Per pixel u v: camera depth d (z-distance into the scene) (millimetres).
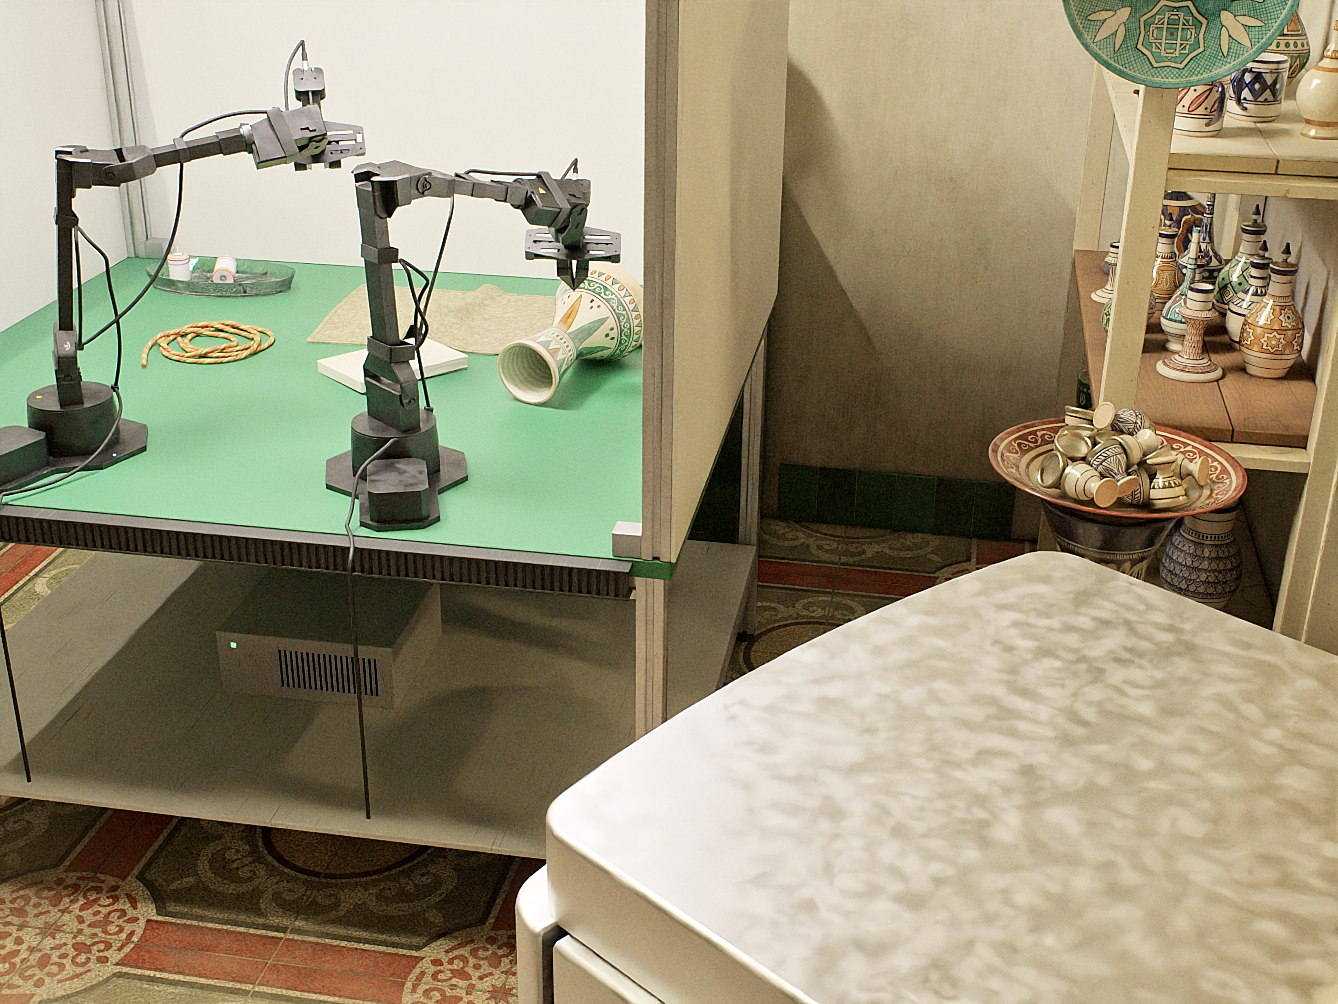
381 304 2289
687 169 1993
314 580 2990
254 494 2344
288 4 3170
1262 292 2632
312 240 3363
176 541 2251
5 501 2311
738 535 3691
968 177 3657
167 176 3359
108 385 2731
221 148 2383
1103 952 1157
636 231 3238
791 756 1377
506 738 2744
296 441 2524
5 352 2870
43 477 2381
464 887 2752
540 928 1314
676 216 1973
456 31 3136
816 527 4043
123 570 3278
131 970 2555
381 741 2730
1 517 2283
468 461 2463
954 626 1585
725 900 1204
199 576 3259
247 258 3404
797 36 3600
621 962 1258
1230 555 2597
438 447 2391
